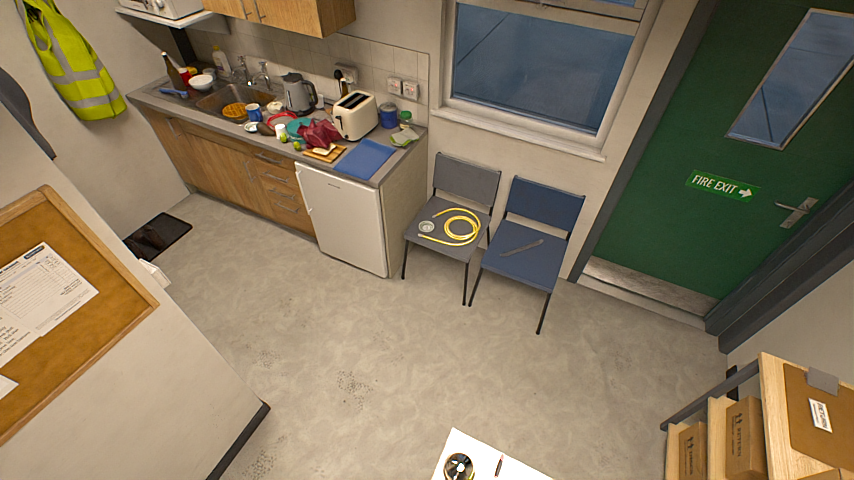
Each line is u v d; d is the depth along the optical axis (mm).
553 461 2001
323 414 2122
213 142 2553
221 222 3056
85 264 1007
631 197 2230
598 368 2343
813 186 1788
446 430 2086
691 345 2463
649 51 1633
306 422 2092
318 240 2738
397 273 2774
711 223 2124
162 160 2950
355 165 2127
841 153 1658
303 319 2506
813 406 1348
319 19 1881
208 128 2393
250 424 1995
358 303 2598
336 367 2300
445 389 2232
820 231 1802
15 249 864
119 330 1156
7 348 913
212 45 2750
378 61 2238
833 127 1611
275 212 2824
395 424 2099
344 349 2377
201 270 2741
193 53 2884
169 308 1312
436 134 2419
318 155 2164
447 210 2532
